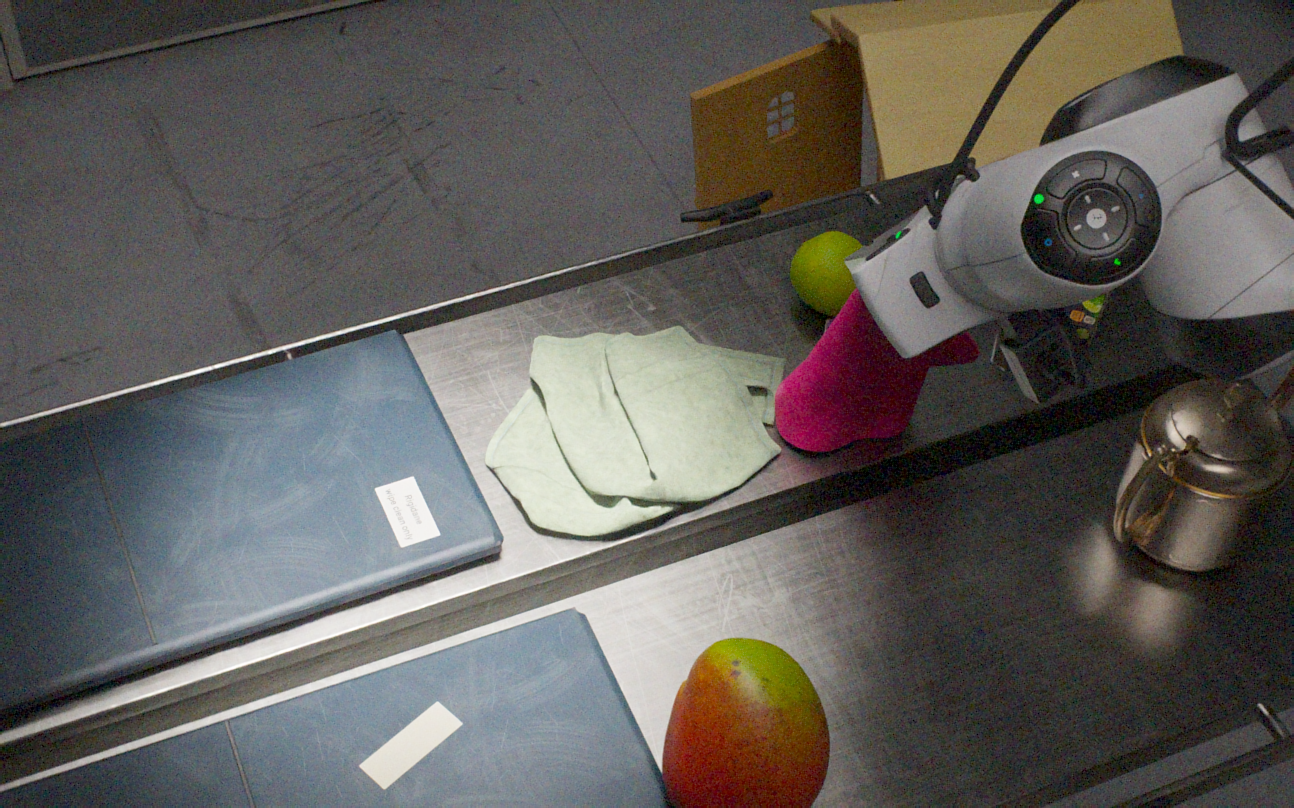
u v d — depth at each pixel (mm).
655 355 1458
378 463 1375
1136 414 1465
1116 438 1447
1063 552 1368
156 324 2670
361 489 1358
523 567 1342
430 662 1256
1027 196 935
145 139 2950
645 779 1200
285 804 1179
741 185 2560
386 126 2991
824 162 2611
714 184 2532
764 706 1121
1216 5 3300
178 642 1265
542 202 2878
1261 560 1369
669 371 1441
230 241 2794
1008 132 2127
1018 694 1281
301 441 1387
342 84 3062
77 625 1267
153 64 3082
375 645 1345
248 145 2948
